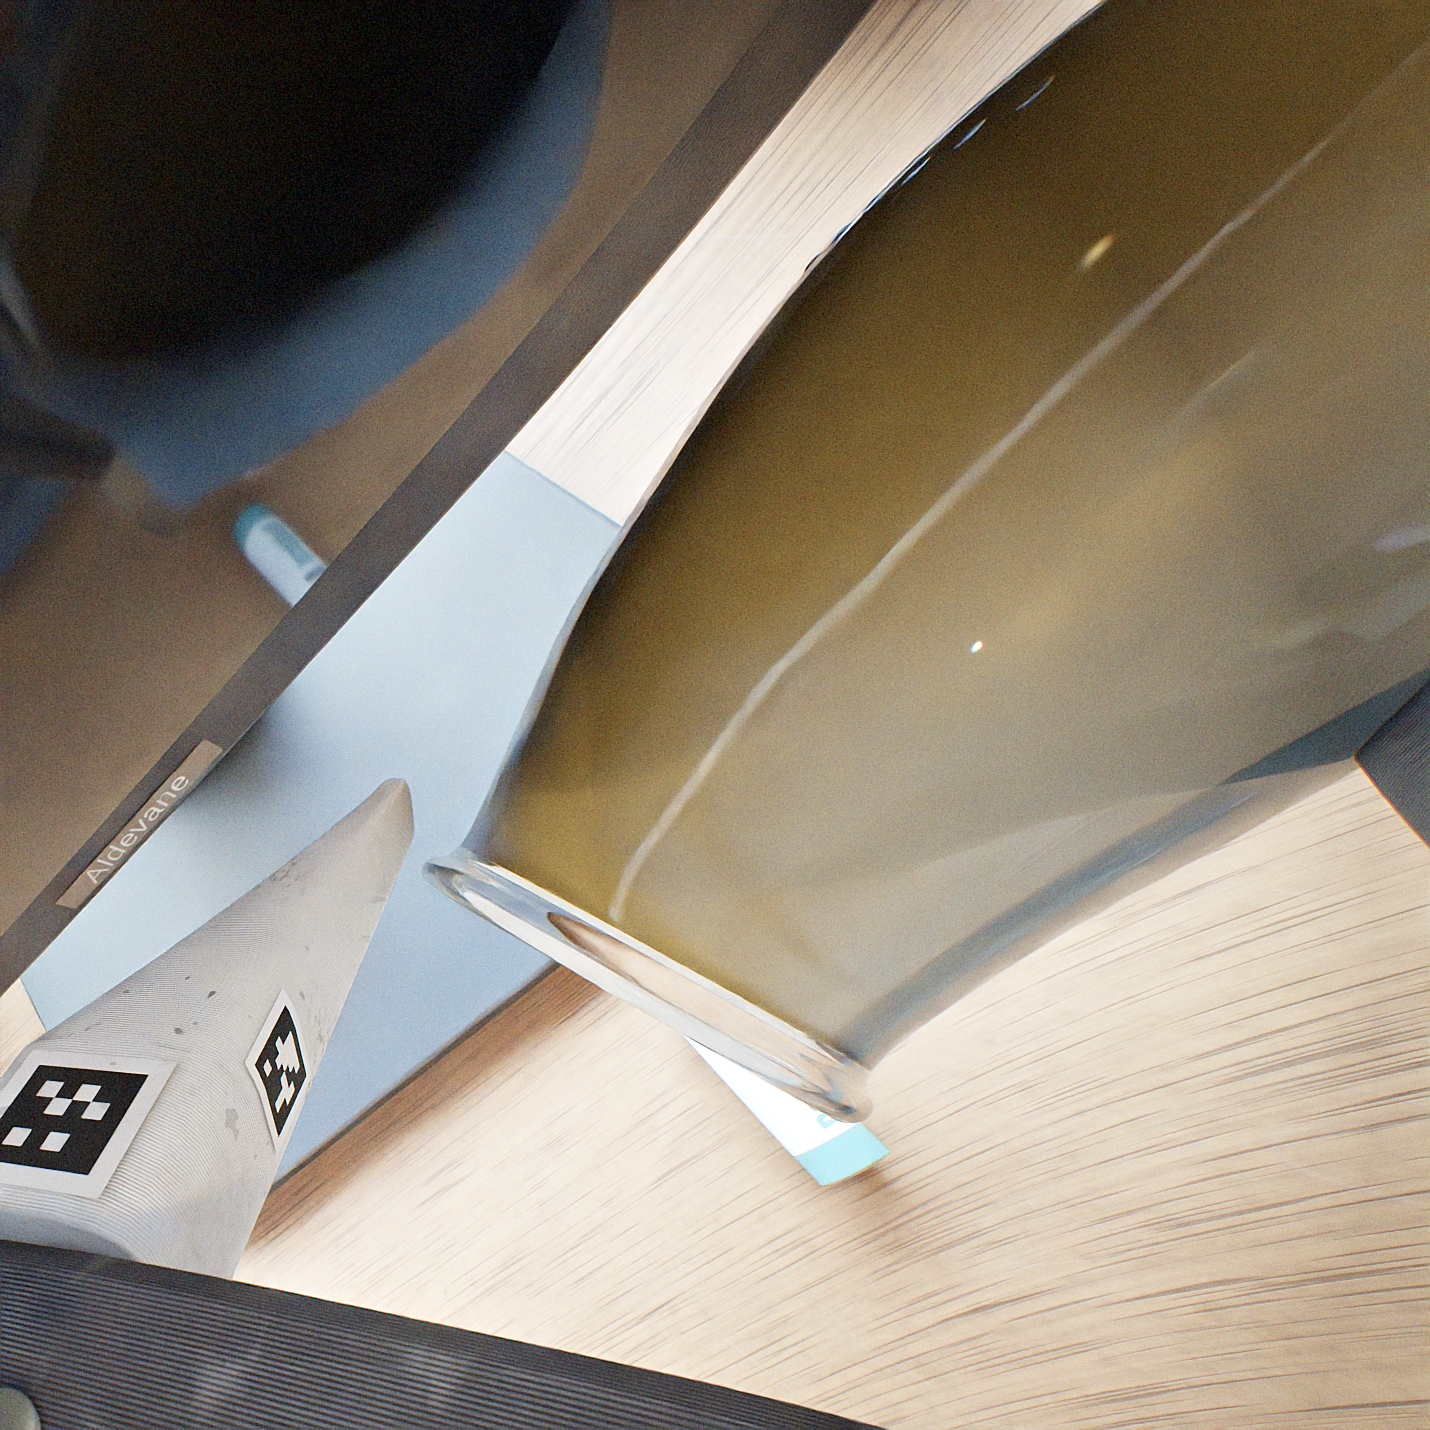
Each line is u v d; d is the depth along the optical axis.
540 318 0.147
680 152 0.143
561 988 0.265
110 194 0.104
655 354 0.258
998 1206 0.222
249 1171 0.097
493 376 0.151
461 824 0.267
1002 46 0.237
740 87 0.142
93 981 0.330
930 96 0.241
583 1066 0.262
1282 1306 0.210
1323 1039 0.208
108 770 0.174
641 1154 0.255
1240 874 0.211
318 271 0.122
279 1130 0.103
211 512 0.141
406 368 0.140
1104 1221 0.217
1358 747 0.108
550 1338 0.265
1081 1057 0.217
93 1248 0.082
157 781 0.185
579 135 0.131
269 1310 0.060
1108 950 0.216
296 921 0.113
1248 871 0.211
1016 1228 0.221
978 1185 0.224
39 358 0.111
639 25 0.127
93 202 0.103
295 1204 0.303
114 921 0.326
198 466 0.133
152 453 0.128
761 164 0.252
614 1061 0.258
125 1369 0.059
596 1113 0.260
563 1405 0.051
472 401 0.152
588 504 0.264
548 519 0.258
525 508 0.261
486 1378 0.053
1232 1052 0.211
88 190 0.102
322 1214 0.299
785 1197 0.239
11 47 0.093
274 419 0.134
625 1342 0.256
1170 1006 0.213
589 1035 0.261
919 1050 0.228
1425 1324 0.206
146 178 0.105
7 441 0.116
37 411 0.116
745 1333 0.243
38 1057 0.099
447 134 0.120
